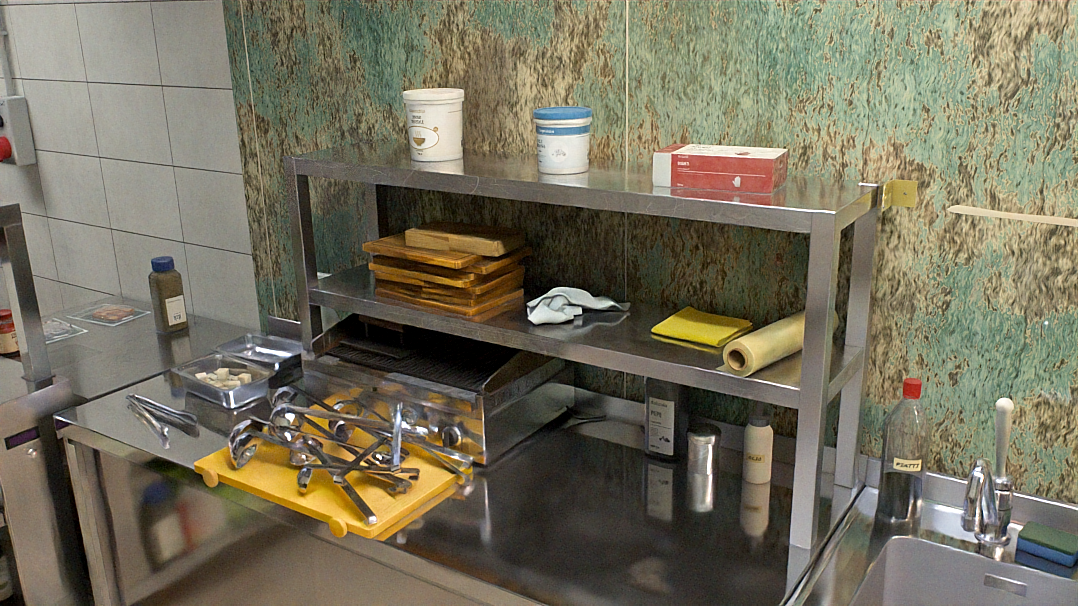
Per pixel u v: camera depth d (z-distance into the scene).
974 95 1.686
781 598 1.608
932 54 1.706
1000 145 1.685
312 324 2.362
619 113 2.088
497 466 2.083
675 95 2.003
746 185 1.725
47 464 2.470
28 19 3.250
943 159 1.743
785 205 1.617
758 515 1.864
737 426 2.113
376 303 2.209
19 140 3.391
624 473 2.040
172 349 2.837
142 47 2.948
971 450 1.857
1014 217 1.702
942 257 1.790
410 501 1.906
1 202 2.364
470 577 1.692
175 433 2.280
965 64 1.681
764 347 1.727
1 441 2.359
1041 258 1.697
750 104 1.918
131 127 3.090
